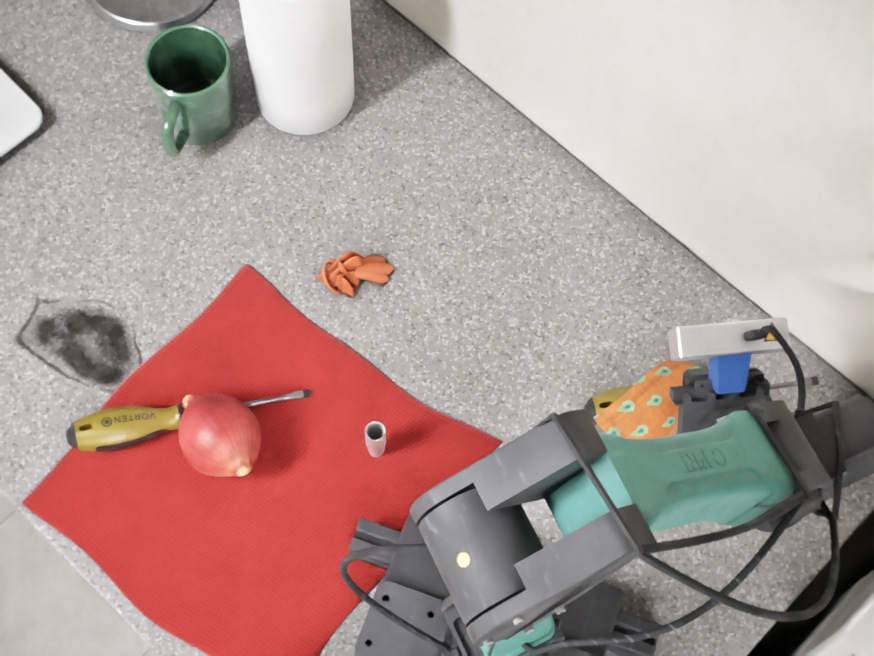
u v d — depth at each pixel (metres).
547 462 0.835
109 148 1.446
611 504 0.808
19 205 1.418
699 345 1.116
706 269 1.408
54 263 1.394
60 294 1.381
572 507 0.864
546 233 1.420
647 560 0.802
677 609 1.274
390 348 1.367
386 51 1.500
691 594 1.280
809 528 1.307
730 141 1.235
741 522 0.975
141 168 1.438
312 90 1.383
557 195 1.437
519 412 1.344
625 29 1.233
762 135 1.194
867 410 1.048
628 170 1.400
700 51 1.175
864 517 1.312
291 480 1.312
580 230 1.422
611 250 1.414
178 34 1.400
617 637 1.016
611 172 1.428
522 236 1.418
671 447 0.896
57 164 1.437
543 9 1.308
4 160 1.438
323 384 1.350
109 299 1.380
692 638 1.264
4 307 1.374
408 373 1.357
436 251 1.409
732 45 1.138
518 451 0.842
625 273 1.405
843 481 1.064
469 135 1.462
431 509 0.860
